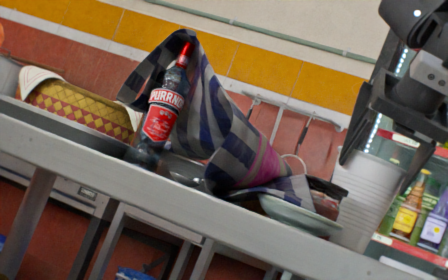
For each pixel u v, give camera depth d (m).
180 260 4.072
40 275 4.478
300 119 4.102
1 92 4.256
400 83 1.283
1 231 4.636
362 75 4.036
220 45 4.362
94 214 3.693
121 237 4.340
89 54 4.667
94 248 3.698
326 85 4.088
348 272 0.981
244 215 1.046
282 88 4.174
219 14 4.414
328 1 4.190
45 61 4.774
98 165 1.144
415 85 1.261
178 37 1.225
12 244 1.634
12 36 4.905
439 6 1.244
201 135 1.252
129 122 1.492
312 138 4.057
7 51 4.895
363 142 3.214
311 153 4.042
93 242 3.684
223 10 4.410
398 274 0.958
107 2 4.700
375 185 1.309
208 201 1.069
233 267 4.069
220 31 4.389
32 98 1.482
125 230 4.267
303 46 4.189
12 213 4.634
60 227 4.495
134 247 4.298
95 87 4.604
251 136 1.151
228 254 3.594
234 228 1.047
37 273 4.488
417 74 1.182
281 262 1.015
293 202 1.110
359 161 1.313
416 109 1.271
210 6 4.445
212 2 4.446
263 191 1.111
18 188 4.577
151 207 1.099
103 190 1.132
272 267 3.881
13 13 4.940
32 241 4.544
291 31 4.232
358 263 0.979
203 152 1.281
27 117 1.266
